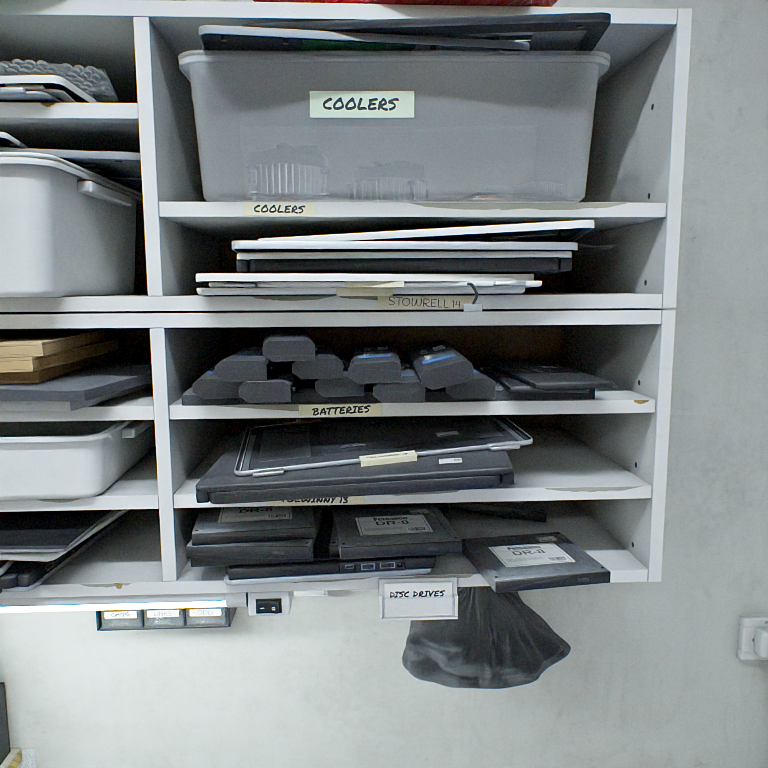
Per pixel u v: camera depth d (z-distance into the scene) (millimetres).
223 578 757
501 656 1005
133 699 1126
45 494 719
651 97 755
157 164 694
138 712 1130
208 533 725
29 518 791
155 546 853
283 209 702
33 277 657
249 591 756
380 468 677
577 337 1007
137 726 1133
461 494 755
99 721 1128
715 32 1025
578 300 730
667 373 745
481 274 684
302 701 1142
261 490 663
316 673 1136
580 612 1145
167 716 1133
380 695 1148
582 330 986
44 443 707
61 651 1108
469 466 662
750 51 1032
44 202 650
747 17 1024
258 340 1049
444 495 754
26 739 1126
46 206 652
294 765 1158
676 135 710
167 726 1136
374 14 679
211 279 649
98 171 790
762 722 1192
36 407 685
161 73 713
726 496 1130
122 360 1043
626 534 837
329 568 749
